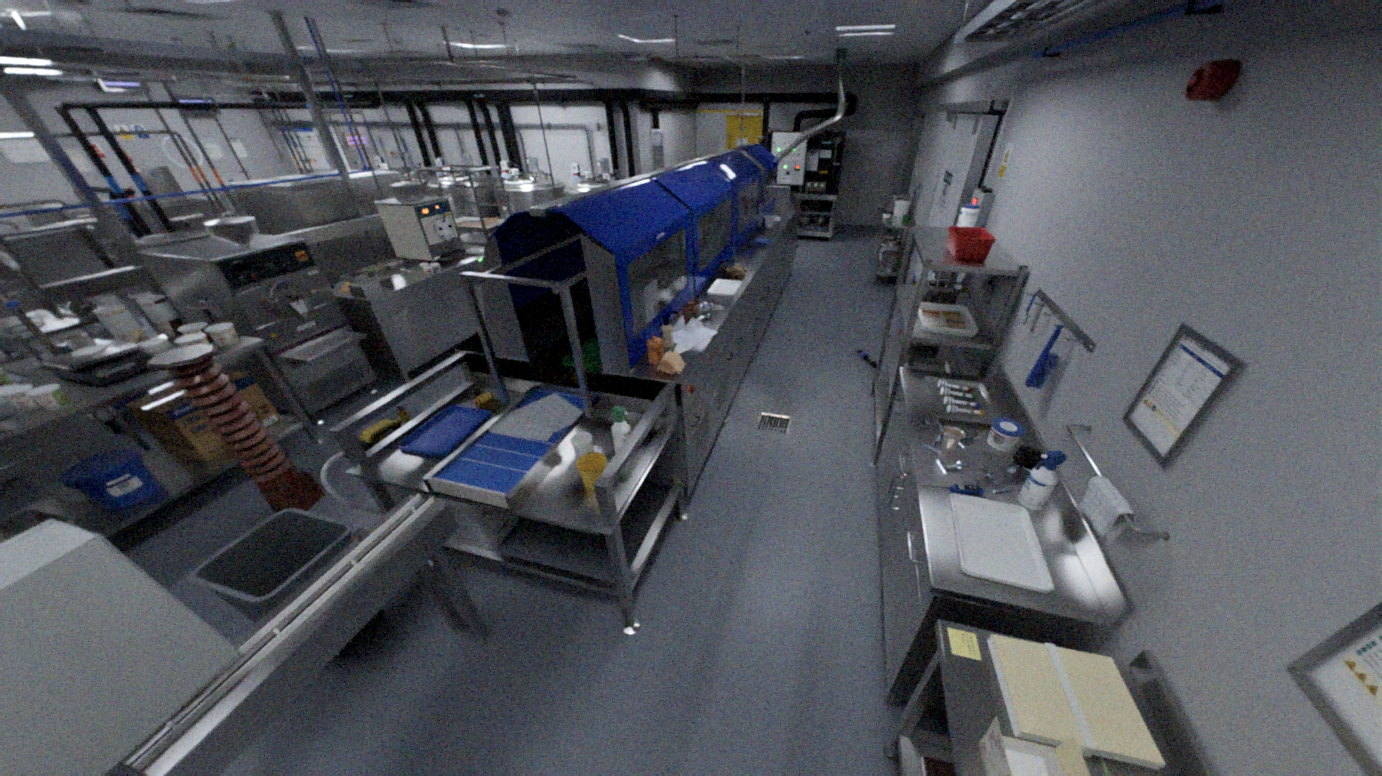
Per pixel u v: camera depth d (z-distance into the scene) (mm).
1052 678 1143
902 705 1917
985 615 1416
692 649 2113
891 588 2051
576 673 2022
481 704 1915
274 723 1854
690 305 2787
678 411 2327
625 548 2598
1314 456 863
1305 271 932
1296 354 925
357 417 1979
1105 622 1309
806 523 2759
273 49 6208
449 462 1946
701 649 2113
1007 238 2656
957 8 3558
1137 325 1417
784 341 4925
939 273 3734
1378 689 718
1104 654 1341
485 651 2102
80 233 5037
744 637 2162
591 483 1884
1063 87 2213
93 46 2837
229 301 2988
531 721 1863
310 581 1470
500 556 2174
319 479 3073
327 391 3596
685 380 2260
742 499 2927
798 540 2650
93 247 5139
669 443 2472
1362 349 812
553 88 6878
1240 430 1021
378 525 1668
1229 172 1159
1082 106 1991
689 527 2730
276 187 4205
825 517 2800
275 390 3432
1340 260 870
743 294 3367
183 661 919
